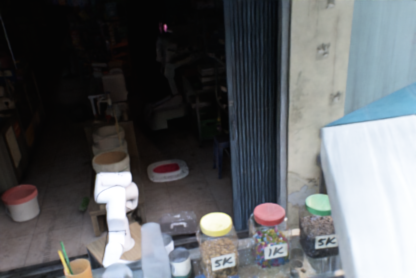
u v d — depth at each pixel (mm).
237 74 3114
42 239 3889
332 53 2981
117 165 3593
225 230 1340
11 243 3876
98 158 3753
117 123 4290
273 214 1389
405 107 875
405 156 666
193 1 5994
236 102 3245
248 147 3400
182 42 6996
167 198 4364
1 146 4479
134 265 1516
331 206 723
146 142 5760
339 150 775
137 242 2441
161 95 7716
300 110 3121
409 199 554
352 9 2877
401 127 774
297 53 2925
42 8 10830
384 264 470
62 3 7985
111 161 3774
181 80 6293
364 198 593
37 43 10269
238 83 3146
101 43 8528
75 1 8021
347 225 547
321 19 2859
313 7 2812
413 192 566
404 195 566
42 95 8275
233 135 3274
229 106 3210
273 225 1368
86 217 4160
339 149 779
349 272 528
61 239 3862
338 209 631
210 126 5423
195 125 5776
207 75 5084
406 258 467
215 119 5395
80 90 8421
